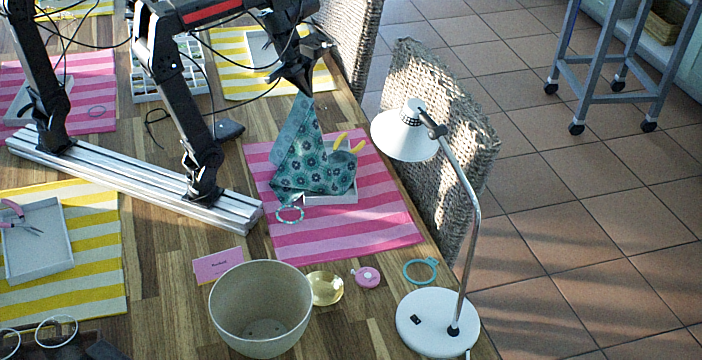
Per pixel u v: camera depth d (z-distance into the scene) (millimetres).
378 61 3434
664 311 2200
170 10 1104
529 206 2589
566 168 2779
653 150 2891
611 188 2685
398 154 1027
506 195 2637
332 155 1550
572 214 2559
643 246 2433
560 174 2747
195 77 1853
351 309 1242
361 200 1479
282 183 1459
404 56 1534
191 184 1351
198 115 1259
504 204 2595
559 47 3049
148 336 1185
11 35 1345
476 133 1274
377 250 1359
